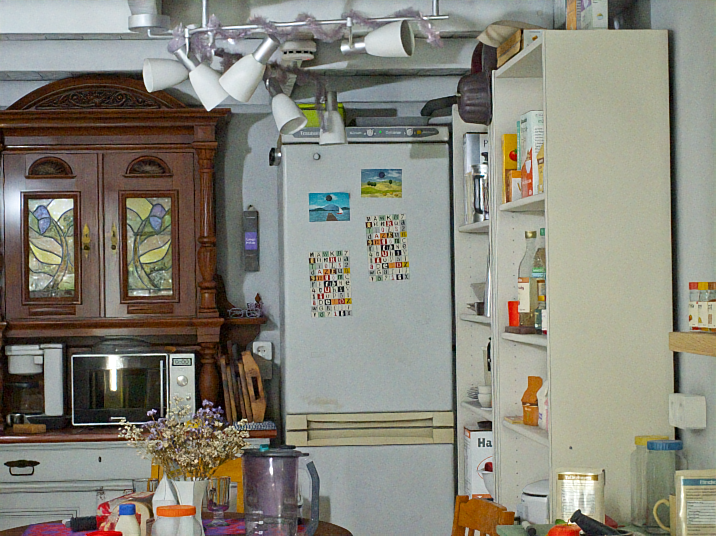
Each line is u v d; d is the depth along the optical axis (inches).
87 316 266.36
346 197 255.13
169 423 178.47
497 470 202.03
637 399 166.20
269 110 280.46
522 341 182.99
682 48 164.73
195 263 278.78
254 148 280.23
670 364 166.46
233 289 279.80
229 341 266.65
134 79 278.08
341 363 254.93
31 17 197.72
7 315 265.50
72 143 266.42
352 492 254.87
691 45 161.58
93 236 266.53
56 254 266.45
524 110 196.85
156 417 263.88
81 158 266.50
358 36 233.40
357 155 255.36
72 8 198.06
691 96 161.84
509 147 194.55
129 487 256.19
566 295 165.79
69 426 268.55
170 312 267.17
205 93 184.08
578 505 148.00
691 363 163.19
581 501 147.90
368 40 176.76
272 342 280.17
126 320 266.10
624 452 166.06
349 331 255.05
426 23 174.15
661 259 166.48
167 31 198.83
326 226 254.95
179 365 264.17
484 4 201.44
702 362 159.44
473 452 226.48
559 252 165.78
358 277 255.22
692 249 162.26
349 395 254.97
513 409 196.47
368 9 200.47
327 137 229.01
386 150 255.67
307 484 254.41
